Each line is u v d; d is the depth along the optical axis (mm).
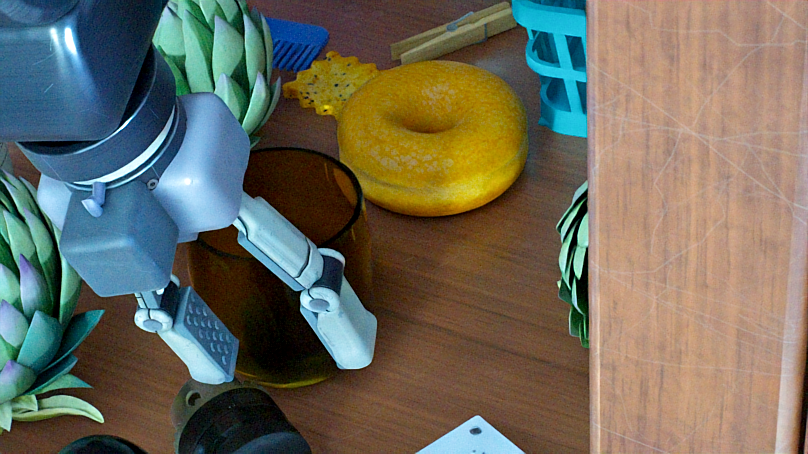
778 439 437
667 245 418
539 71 979
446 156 934
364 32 1085
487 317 903
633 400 452
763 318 417
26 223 829
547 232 946
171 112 538
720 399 438
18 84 501
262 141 1016
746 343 424
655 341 437
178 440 814
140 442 857
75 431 865
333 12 1102
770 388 429
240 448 789
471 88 972
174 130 545
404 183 937
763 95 382
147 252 538
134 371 892
